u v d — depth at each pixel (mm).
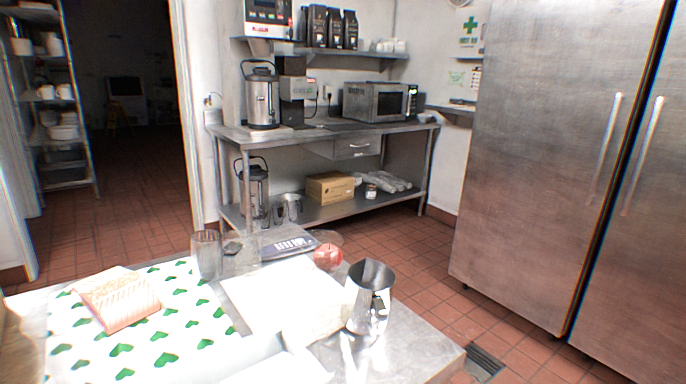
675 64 1176
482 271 1974
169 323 629
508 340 1838
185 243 2657
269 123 2234
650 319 1363
